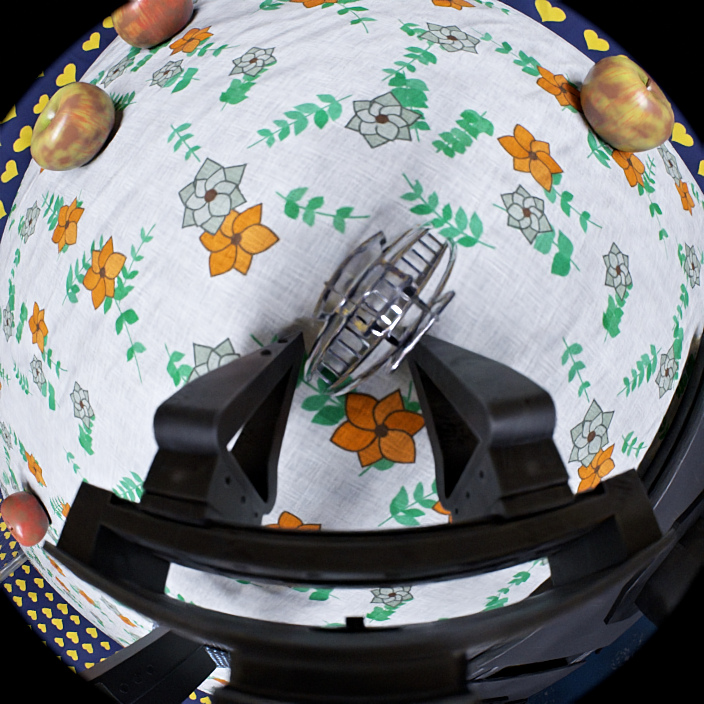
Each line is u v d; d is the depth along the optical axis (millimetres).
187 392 70
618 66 51
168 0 68
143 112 132
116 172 141
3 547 203
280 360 102
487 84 120
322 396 156
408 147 133
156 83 127
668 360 139
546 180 129
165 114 133
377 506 165
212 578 188
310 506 168
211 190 142
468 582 175
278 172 139
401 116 130
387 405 155
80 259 152
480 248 140
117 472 177
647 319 136
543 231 135
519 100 120
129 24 70
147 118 133
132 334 158
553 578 54
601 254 134
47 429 179
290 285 148
